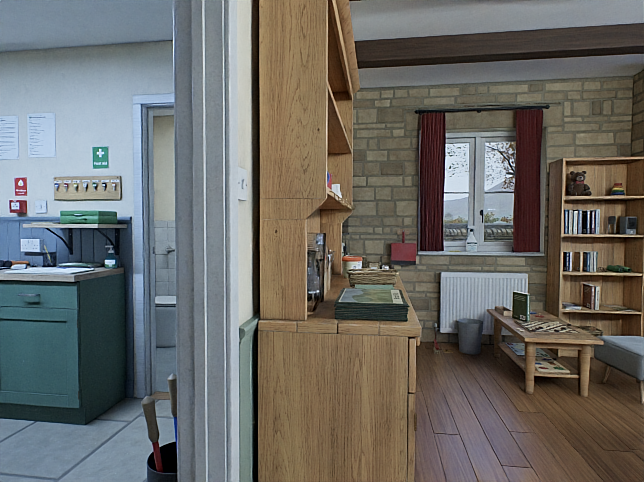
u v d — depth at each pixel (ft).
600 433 7.664
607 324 12.820
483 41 9.803
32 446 7.167
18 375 7.933
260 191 3.974
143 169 8.996
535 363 10.163
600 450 7.082
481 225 13.812
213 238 3.317
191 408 3.399
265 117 3.940
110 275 8.612
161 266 14.987
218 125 3.276
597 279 12.815
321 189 3.887
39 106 9.310
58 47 9.167
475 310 13.113
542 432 7.709
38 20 7.964
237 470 3.535
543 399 9.175
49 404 7.827
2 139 9.466
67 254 9.316
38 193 9.394
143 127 8.963
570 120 12.815
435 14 8.957
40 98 9.299
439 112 13.114
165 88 8.854
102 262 9.196
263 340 3.956
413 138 13.529
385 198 13.728
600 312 12.007
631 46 9.361
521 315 10.865
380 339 3.791
